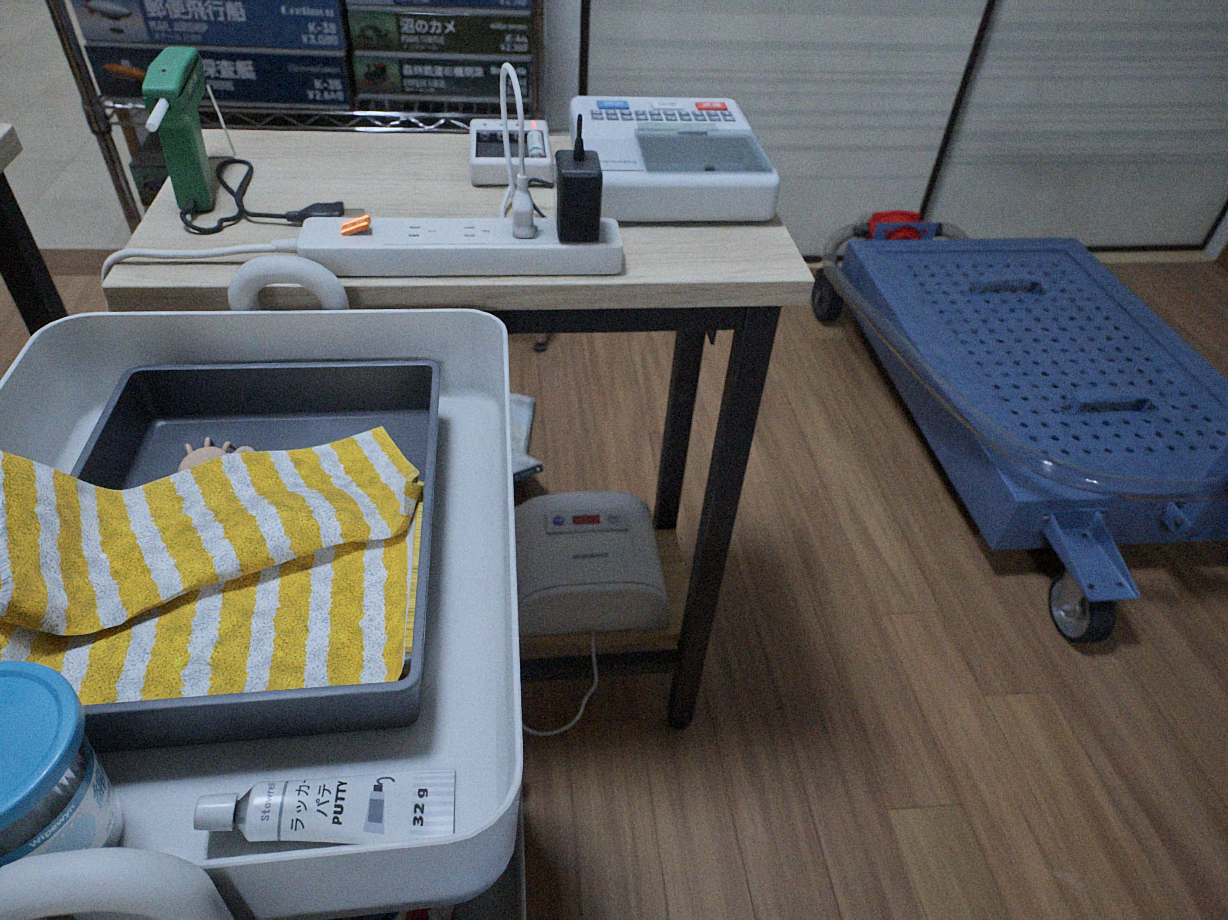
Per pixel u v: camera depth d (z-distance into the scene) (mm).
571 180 627
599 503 1138
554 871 1034
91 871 285
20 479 454
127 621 457
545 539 1090
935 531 1494
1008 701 1247
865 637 1316
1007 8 1852
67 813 348
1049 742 1202
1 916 282
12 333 1769
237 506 517
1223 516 1373
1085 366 1583
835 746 1177
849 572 1413
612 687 1225
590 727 1176
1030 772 1167
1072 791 1150
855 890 1038
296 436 597
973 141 2043
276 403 605
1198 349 1974
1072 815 1126
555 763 1135
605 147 750
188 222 686
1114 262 2260
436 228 668
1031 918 1028
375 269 654
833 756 1166
